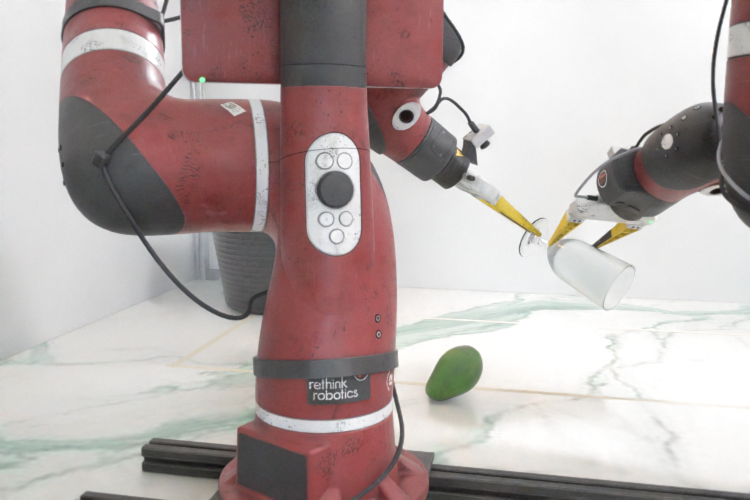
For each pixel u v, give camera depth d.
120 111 0.692
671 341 1.436
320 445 0.672
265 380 0.696
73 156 0.686
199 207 0.705
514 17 1.804
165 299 1.781
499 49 1.821
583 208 1.037
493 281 1.900
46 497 0.796
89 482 0.831
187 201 0.697
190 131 0.694
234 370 1.237
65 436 0.959
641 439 0.962
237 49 0.687
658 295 1.822
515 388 1.157
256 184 0.710
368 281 0.692
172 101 0.721
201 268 2.027
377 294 0.699
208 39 0.679
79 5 0.787
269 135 0.711
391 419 0.728
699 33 1.726
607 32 1.766
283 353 0.680
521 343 1.415
